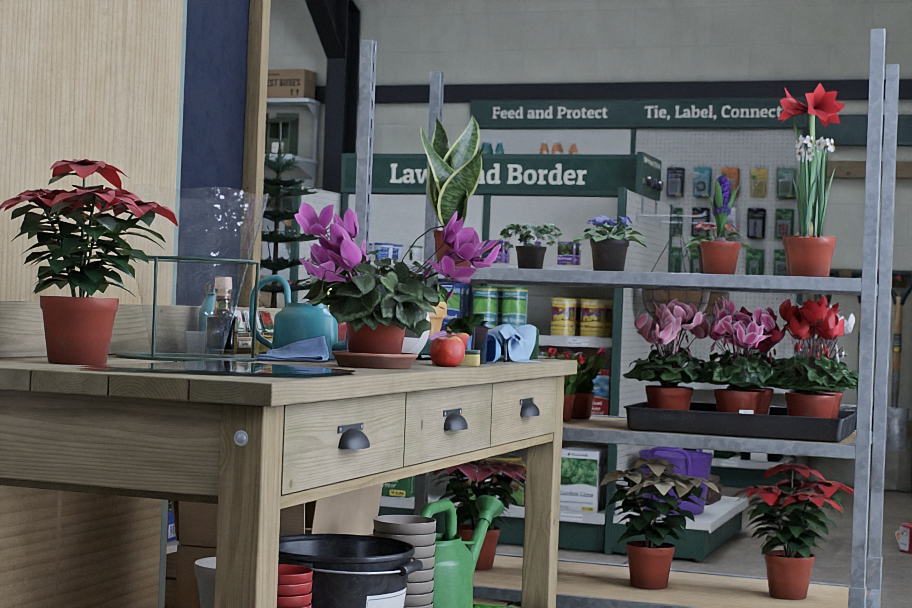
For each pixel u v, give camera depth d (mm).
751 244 8843
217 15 4165
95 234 2494
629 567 4134
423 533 3148
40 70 3208
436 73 4649
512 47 9354
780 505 4069
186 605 3247
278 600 2574
